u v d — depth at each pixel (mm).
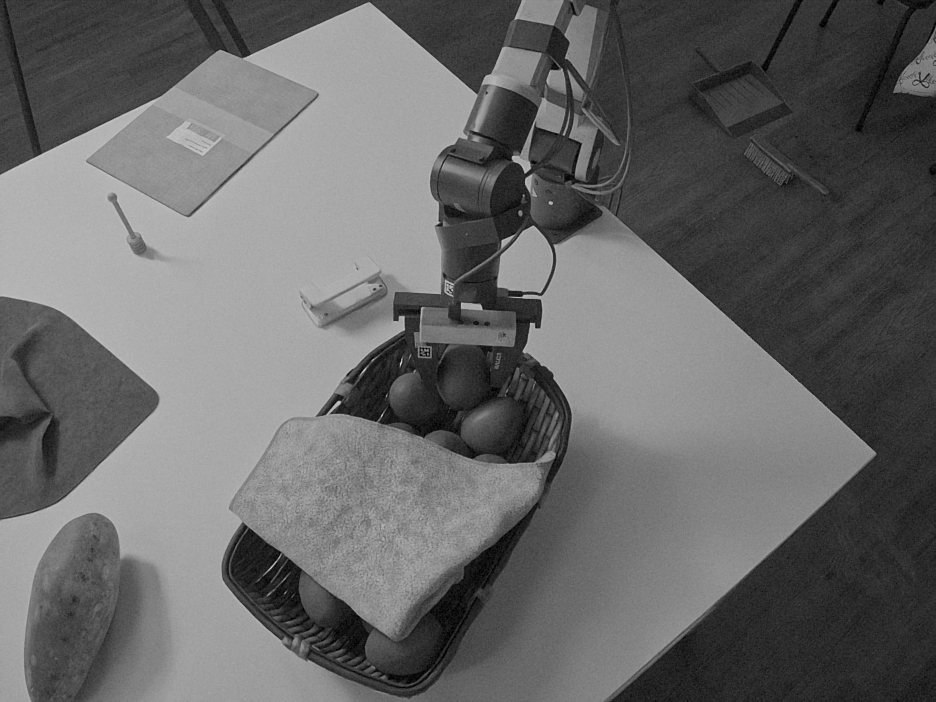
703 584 850
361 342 1011
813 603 1642
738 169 2311
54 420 945
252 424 948
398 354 917
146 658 801
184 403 962
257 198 1140
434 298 833
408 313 826
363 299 1036
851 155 2351
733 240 2166
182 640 812
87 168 1173
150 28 2654
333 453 785
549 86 945
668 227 2188
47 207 1131
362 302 1036
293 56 1311
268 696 784
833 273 2110
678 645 1597
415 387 868
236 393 970
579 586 848
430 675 707
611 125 809
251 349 1004
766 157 2300
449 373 866
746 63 2509
